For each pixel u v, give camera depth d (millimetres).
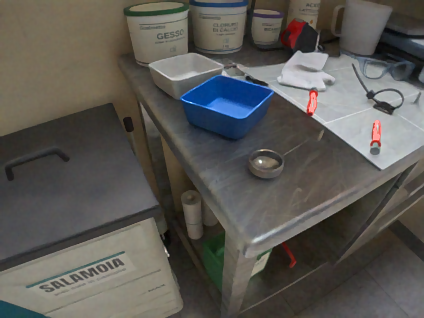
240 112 397
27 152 492
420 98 471
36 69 525
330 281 1053
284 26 779
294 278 899
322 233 920
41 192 414
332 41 725
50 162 471
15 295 400
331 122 385
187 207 858
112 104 631
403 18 700
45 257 373
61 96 600
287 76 471
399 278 1043
